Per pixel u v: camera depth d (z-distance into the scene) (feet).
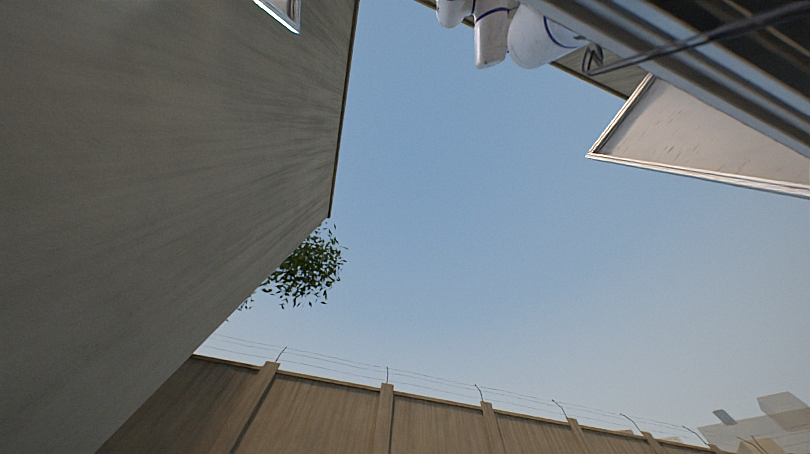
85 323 2.694
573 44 1.199
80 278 2.520
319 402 14.619
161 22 2.543
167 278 3.602
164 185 3.118
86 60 2.083
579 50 8.090
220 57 3.359
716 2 0.717
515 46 1.550
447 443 14.987
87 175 2.323
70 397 2.772
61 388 2.654
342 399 15.191
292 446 12.452
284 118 5.423
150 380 3.873
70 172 2.198
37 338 2.322
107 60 2.216
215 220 4.234
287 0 2.849
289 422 13.281
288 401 14.130
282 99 5.125
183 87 2.978
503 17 1.883
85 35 2.033
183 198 3.457
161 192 3.106
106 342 2.990
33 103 1.870
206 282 4.494
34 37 1.783
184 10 2.727
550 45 1.284
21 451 2.468
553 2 0.824
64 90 2.009
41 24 1.796
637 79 8.515
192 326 4.479
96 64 2.152
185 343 4.430
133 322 3.270
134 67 2.431
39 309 2.272
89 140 2.260
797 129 1.027
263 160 5.113
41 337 2.350
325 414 14.177
